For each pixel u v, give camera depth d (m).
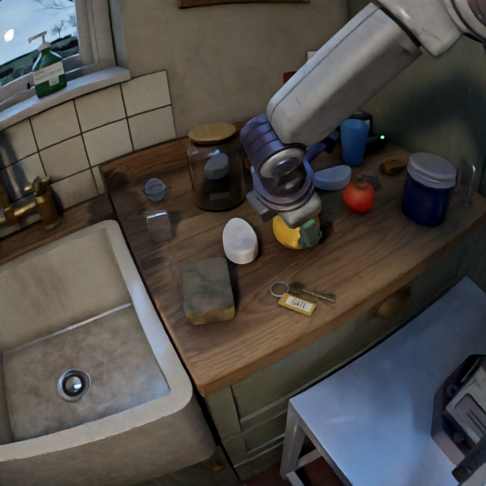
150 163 0.782
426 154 0.570
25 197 0.669
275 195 0.366
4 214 0.605
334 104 0.237
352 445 0.456
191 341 0.438
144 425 0.360
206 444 0.491
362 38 0.187
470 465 0.209
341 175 0.685
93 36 0.677
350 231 0.584
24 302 0.661
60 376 0.648
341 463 0.433
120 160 0.740
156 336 0.462
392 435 0.454
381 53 0.190
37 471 0.328
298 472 0.999
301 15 0.737
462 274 0.861
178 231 0.623
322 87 0.222
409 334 0.609
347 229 0.589
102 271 0.731
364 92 0.233
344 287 0.487
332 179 0.674
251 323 0.454
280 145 0.274
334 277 0.505
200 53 0.698
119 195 0.750
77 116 0.641
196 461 0.518
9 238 0.673
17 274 0.620
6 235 0.685
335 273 0.511
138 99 0.689
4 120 0.529
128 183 0.782
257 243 0.542
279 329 0.442
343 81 0.213
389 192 0.674
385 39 0.178
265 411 0.584
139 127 0.730
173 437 0.413
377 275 0.498
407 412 0.481
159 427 0.378
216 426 0.528
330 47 0.208
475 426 0.333
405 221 0.595
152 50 0.642
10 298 0.636
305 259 0.540
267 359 0.426
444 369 0.530
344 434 0.474
